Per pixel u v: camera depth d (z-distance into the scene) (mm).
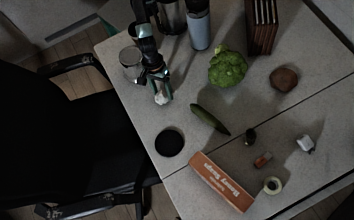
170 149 1027
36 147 1075
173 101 1101
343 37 1137
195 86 1112
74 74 2076
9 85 1094
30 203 994
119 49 1214
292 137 1000
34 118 1128
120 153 1311
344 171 943
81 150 1343
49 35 2024
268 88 1073
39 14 1855
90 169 1303
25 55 2141
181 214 956
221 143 1022
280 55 1114
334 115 1009
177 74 1140
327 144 978
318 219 1569
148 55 915
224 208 946
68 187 1154
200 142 1032
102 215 1711
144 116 1094
